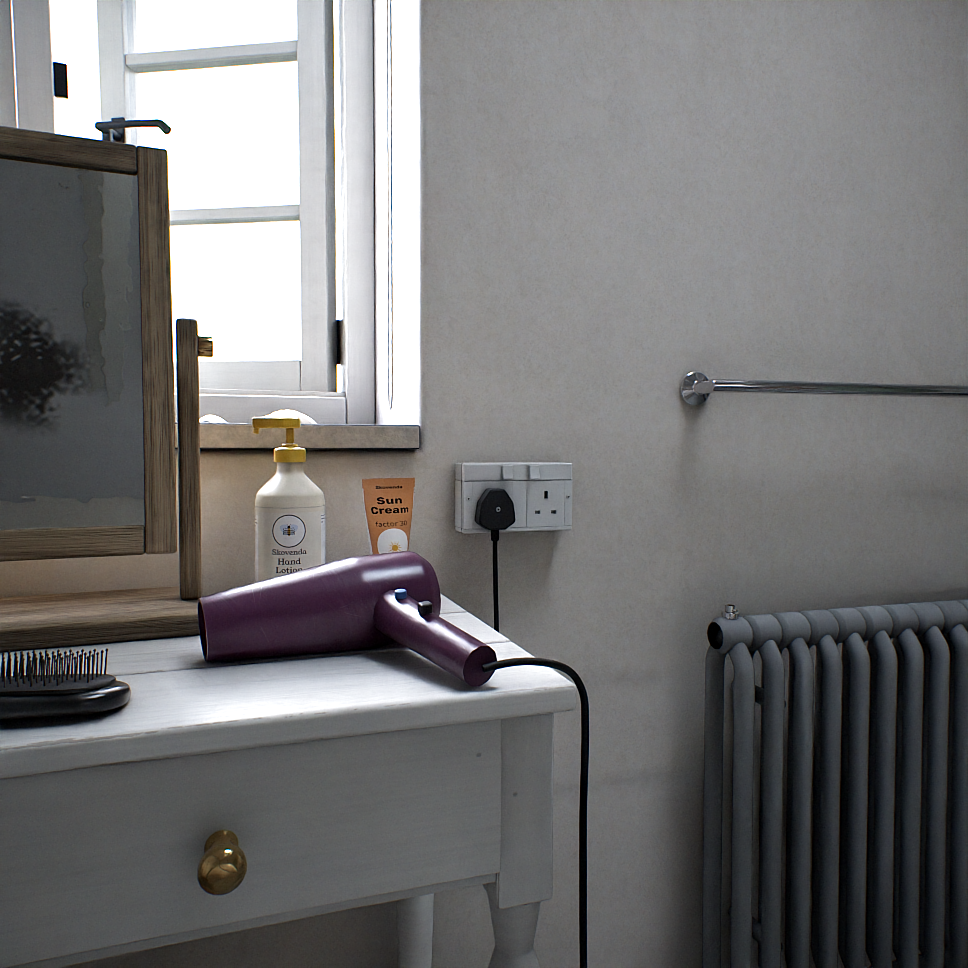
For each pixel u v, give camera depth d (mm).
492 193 1012
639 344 1090
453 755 597
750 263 1139
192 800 539
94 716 539
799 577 1196
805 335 1176
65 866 517
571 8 1033
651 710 1126
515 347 1033
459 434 1015
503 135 1012
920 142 1223
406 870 590
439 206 991
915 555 1264
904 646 1130
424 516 1005
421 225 988
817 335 1183
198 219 1283
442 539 1015
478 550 1031
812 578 1204
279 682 611
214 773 543
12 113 1093
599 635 1094
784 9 1134
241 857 518
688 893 1161
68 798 515
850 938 1115
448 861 601
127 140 1297
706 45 1098
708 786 1103
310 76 1229
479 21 995
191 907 543
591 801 1103
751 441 1156
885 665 1106
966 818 1161
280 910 562
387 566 707
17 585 865
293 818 562
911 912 1138
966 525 1294
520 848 635
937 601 1184
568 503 1028
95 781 520
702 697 1152
